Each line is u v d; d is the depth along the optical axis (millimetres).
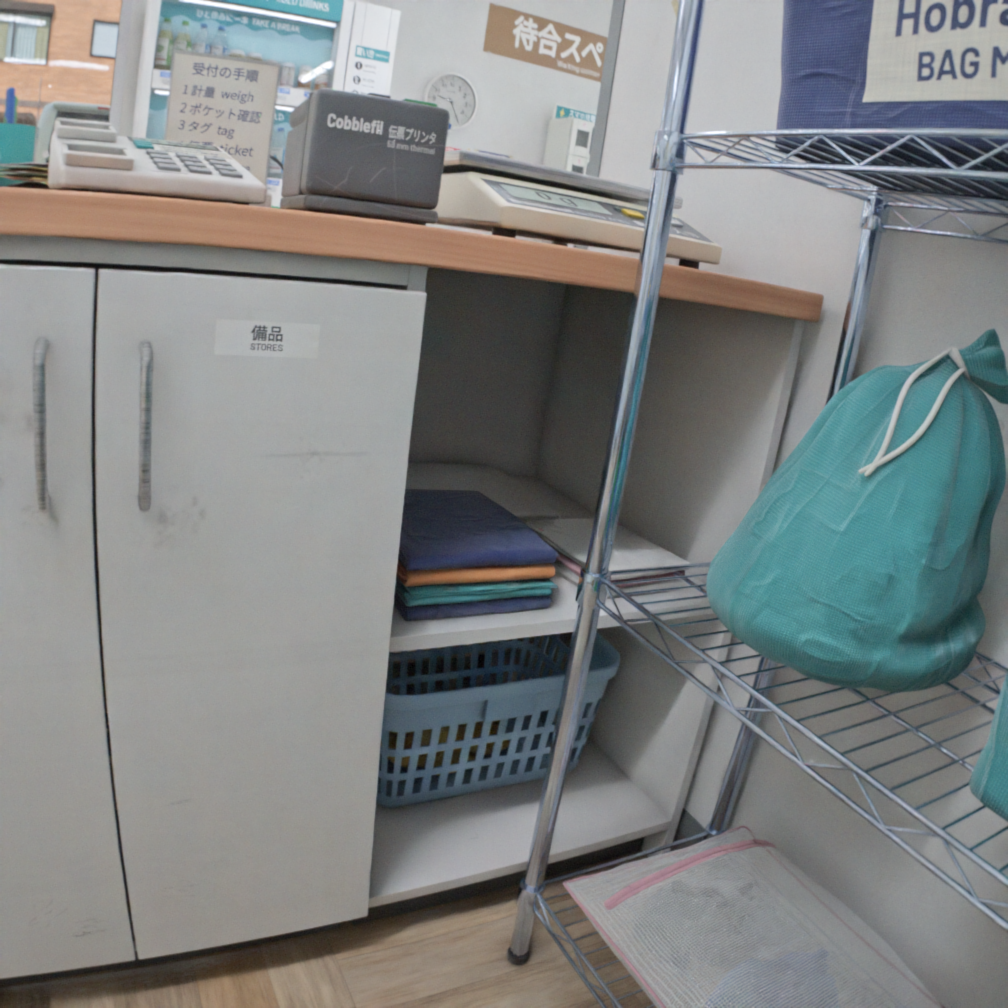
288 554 738
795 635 643
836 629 619
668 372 1186
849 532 621
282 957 944
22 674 651
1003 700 501
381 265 707
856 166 527
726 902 887
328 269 686
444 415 1408
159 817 761
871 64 559
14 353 571
